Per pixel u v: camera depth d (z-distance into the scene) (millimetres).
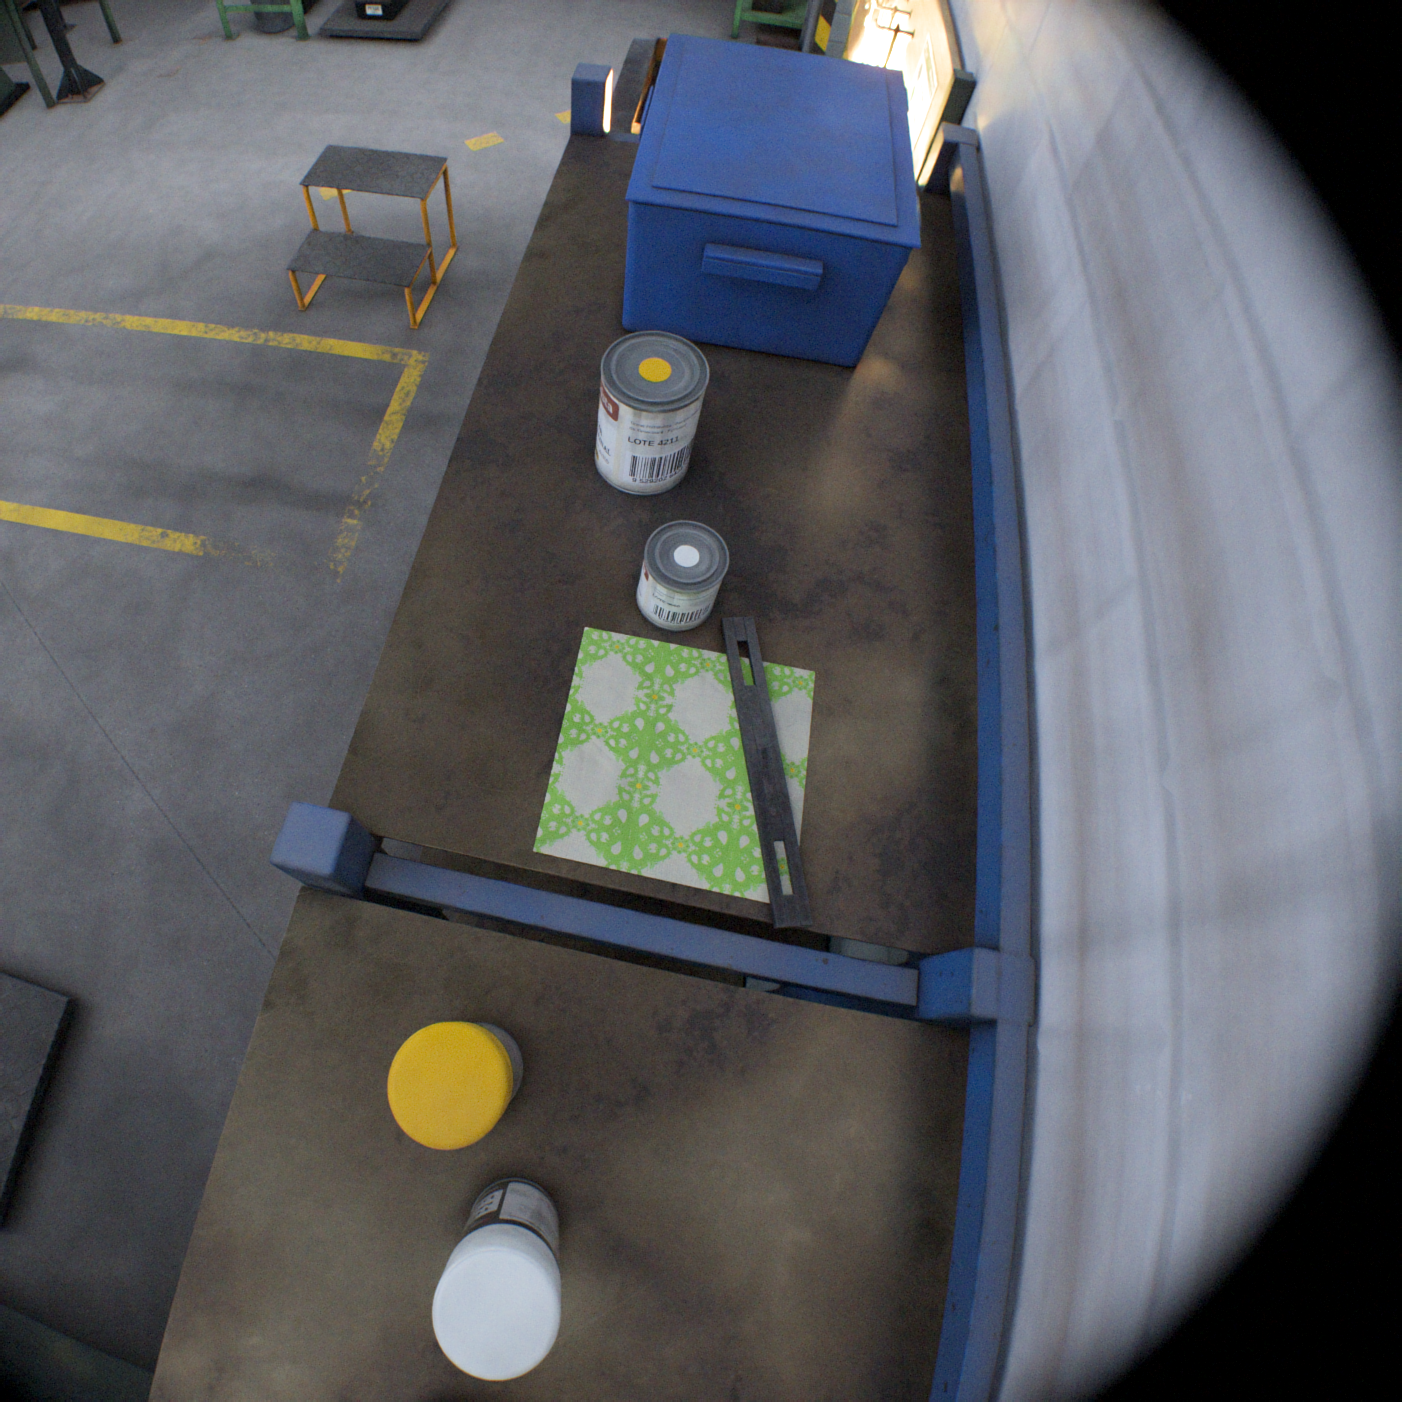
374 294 3092
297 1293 509
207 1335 494
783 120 796
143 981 2005
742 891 631
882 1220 529
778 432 833
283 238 3255
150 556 2565
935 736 688
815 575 758
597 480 805
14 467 2734
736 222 738
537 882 1046
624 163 1039
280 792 2228
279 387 2879
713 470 811
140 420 2819
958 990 542
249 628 2450
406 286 2829
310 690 2362
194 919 2076
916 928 618
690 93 816
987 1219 462
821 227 721
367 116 3668
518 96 3738
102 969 2015
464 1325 347
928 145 1101
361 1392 482
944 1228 525
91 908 2083
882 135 789
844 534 778
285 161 3509
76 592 2507
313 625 2455
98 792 2223
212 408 2838
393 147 3543
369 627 2453
